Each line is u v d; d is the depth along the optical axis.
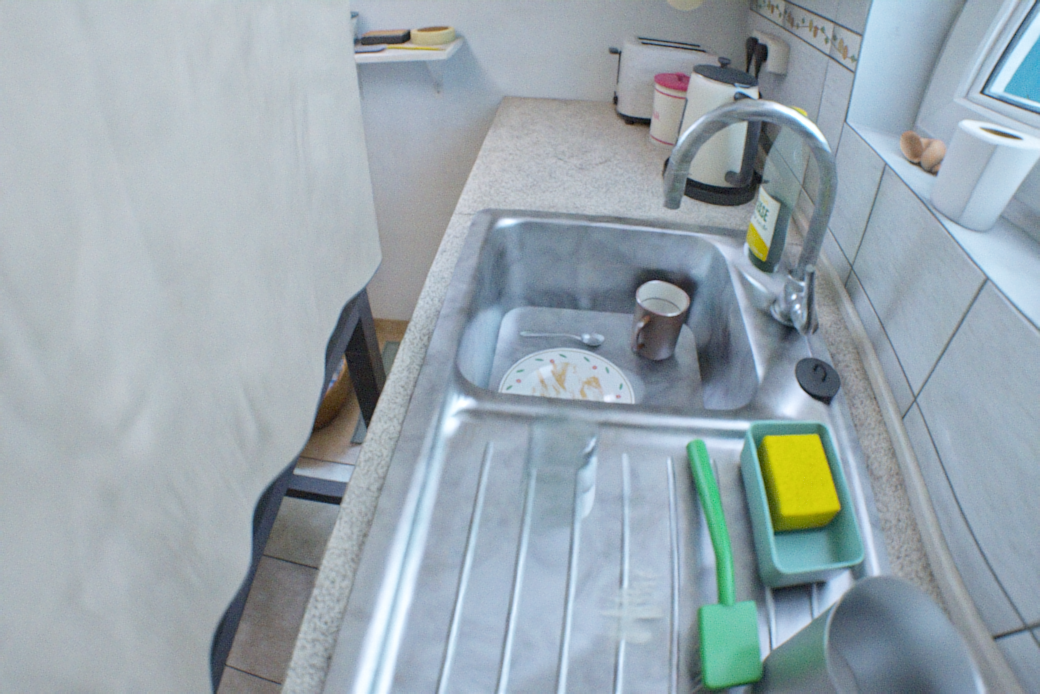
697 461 0.483
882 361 0.563
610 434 0.541
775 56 0.857
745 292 0.699
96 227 0.255
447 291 0.710
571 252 0.857
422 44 1.149
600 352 0.852
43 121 0.201
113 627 0.250
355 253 0.688
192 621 0.348
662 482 0.498
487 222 0.834
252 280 0.424
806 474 0.430
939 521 0.398
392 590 0.414
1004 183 0.389
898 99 0.612
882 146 0.597
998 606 0.317
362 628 0.387
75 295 0.234
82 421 0.245
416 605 0.413
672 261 0.839
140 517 0.297
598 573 0.432
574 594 0.418
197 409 0.383
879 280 0.580
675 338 0.812
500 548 0.453
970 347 0.386
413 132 1.422
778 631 0.371
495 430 0.551
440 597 0.419
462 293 0.704
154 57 0.261
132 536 0.290
